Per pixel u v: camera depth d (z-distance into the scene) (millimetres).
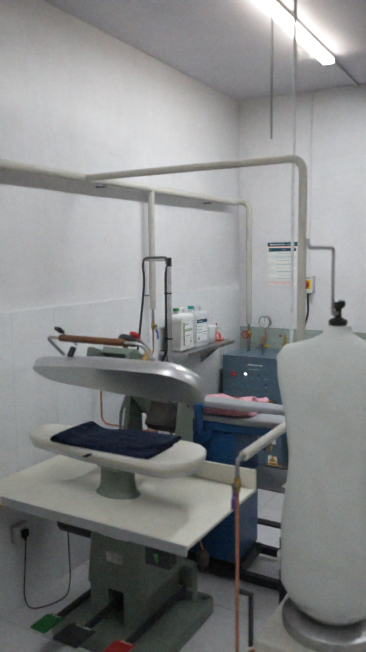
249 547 3396
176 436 2624
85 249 3342
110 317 3562
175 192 3997
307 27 3346
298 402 2188
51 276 3116
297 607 2243
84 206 3316
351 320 4685
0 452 2862
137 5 3029
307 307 4829
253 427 3076
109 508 2491
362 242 4578
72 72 3175
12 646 2722
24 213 2928
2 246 2817
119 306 3635
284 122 4780
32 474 2890
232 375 4730
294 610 2314
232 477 2740
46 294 3091
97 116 3373
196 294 4469
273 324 5016
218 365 4853
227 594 3121
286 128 4777
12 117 2829
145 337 3901
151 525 2330
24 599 3055
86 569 3385
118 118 3543
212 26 3317
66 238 3201
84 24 3238
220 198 4580
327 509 2126
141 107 3741
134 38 3488
